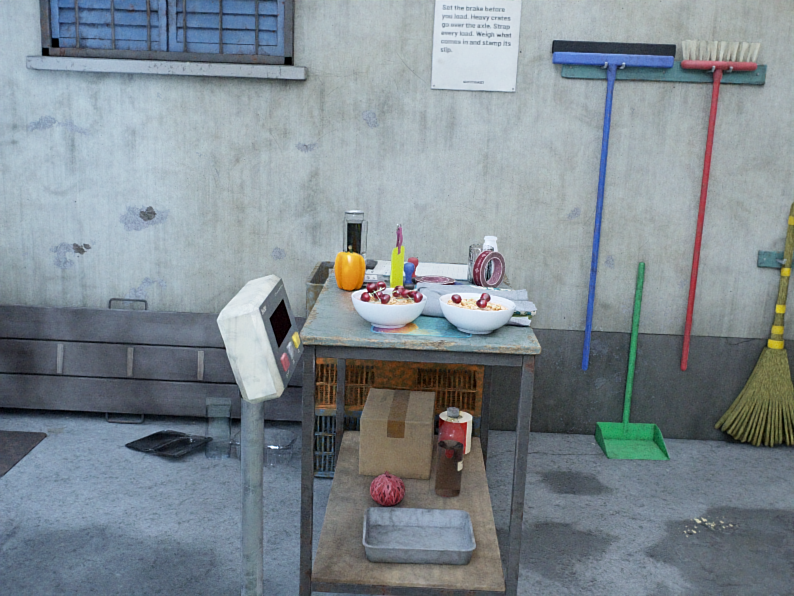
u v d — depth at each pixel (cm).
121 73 320.0
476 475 249.8
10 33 318.1
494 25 311.5
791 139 317.7
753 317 332.6
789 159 319.3
